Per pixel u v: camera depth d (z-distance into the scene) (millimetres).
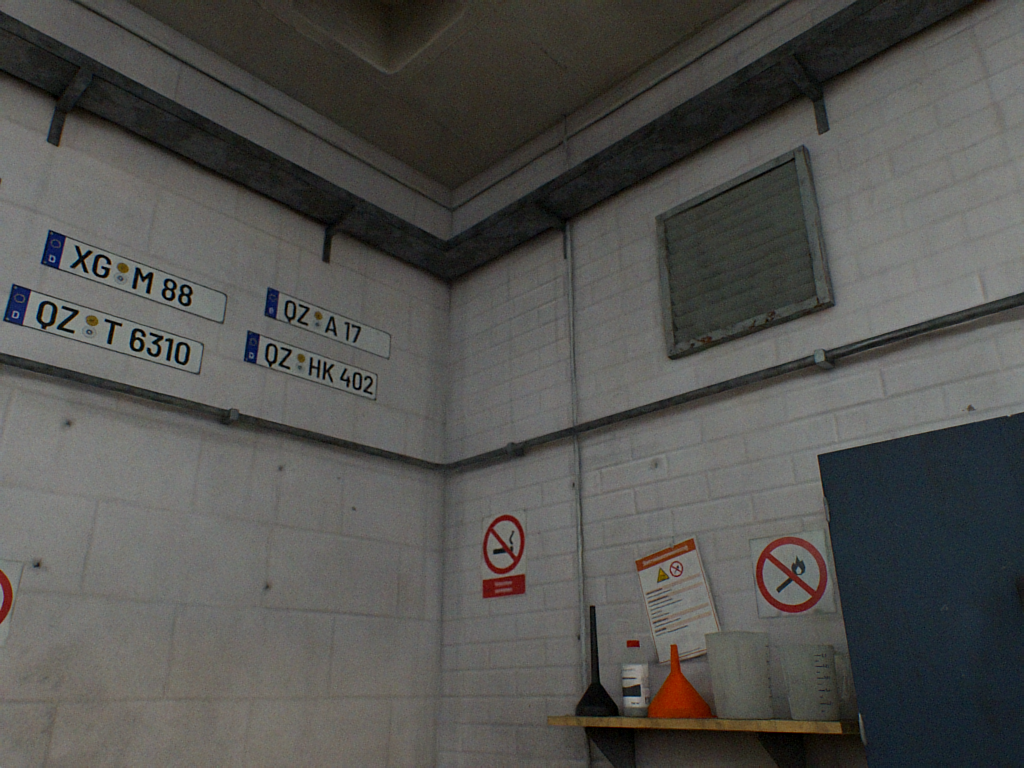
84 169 2287
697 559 2122
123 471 2142
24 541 1933
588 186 2658
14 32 2055
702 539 2141
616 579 2306
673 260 2441
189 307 2407
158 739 2034
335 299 2830
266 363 2551
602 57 2754
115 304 2247
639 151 2490
